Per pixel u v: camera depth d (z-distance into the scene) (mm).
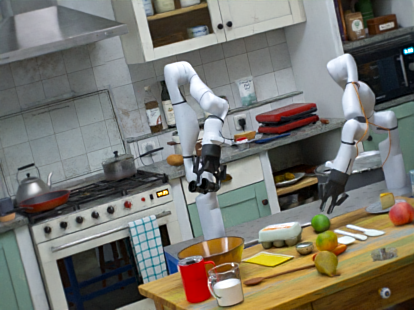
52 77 5718
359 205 4381
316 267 3490
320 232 4060
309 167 6141
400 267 3520
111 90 5830
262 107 6180
